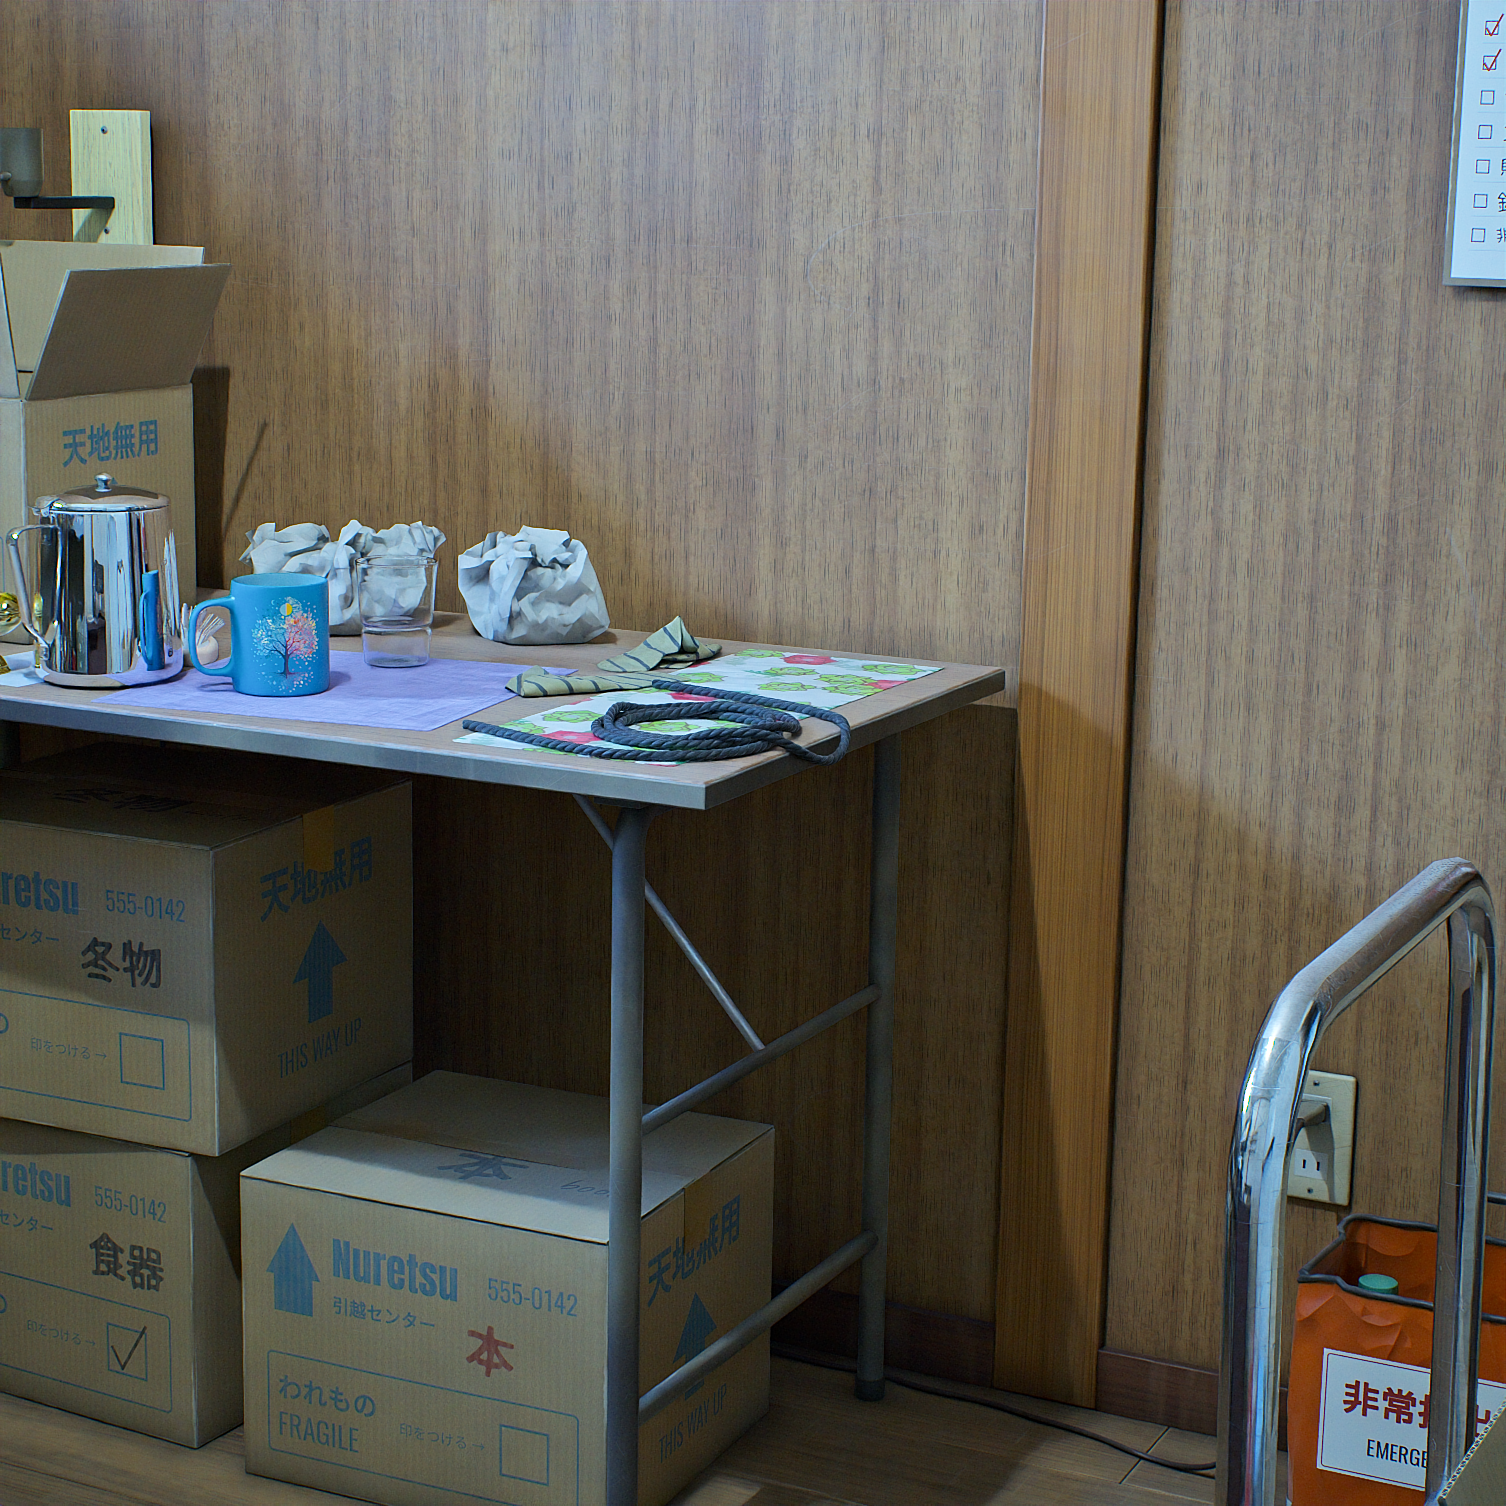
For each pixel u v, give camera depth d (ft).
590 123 9.884
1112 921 9.466
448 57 10.088
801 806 9.967
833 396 9.652
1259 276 8.941
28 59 10.895
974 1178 9.912
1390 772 9.022
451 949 10.721
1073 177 9.098
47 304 10.375
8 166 10.192
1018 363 9.341
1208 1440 9.592
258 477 10.749
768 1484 9.214
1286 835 9.207
